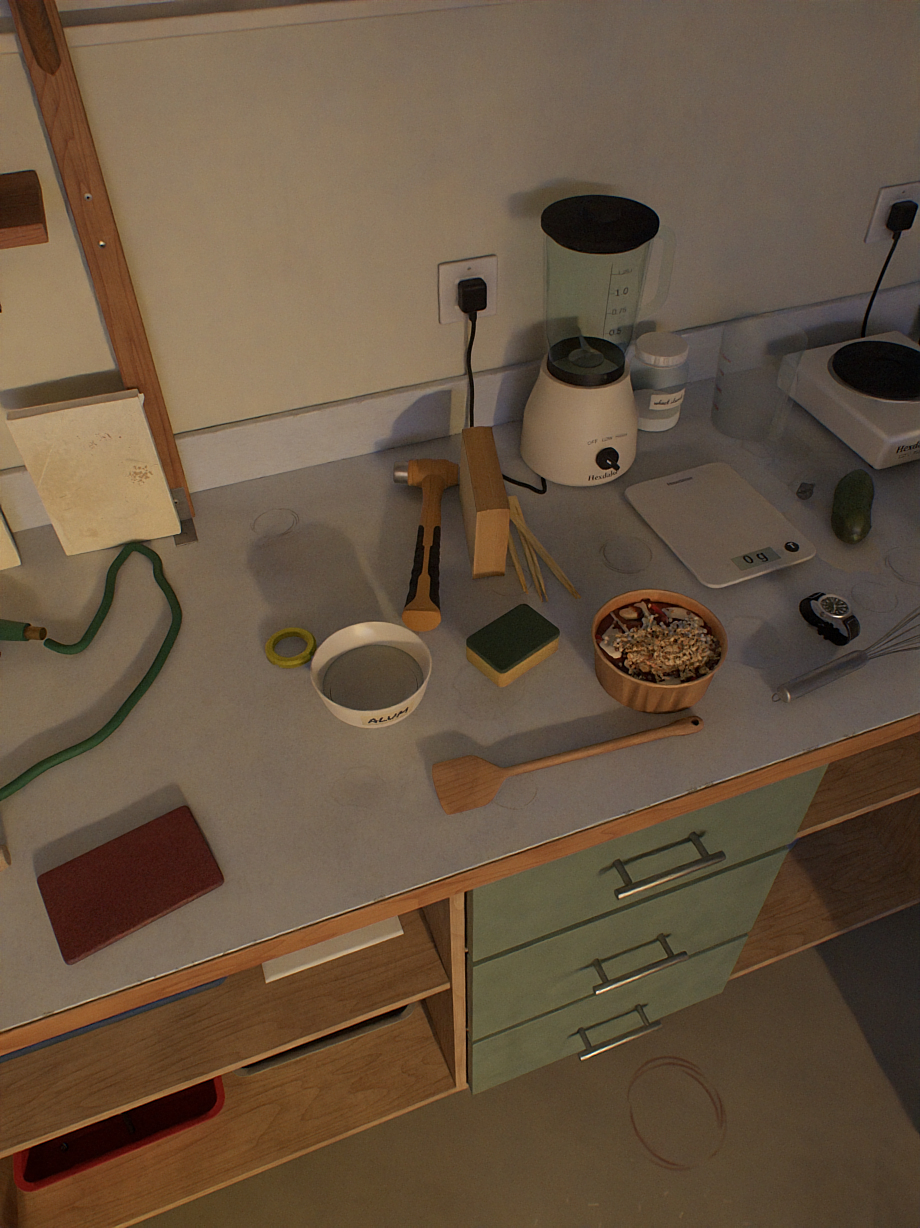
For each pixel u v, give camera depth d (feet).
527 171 3.846
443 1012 4.462
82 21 2.971
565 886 3.483
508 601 3.716
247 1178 4.858
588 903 3.664
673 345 4.340
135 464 3.724
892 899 5.528
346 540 3.993
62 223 3.348
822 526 4.034
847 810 4.300
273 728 3.268
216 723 3.286
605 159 3.935
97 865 2.857
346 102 3.418
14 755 3.194
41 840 2.955
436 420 4.457
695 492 4.117
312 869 2.874
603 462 4.078
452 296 4.068
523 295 4.235
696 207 4.252
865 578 3.795
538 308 4.310
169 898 2.776
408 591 3.763
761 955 5.290
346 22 3.244
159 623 3.644
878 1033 5.357
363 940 4.073
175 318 3.729
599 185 4.005
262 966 3.994
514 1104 5.103
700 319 4.699
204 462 4.153
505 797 3.056
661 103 3.857
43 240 2.900
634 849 3.483
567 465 4.133
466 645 3.448
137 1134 4.645
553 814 3.008
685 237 4.339
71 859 2.905
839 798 4.347
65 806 3.045
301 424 4.201
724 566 3.767
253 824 2.990
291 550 3.949
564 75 3.637
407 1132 5.008
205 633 3.603
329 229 3.711
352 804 3.041
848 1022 5.402
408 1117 5.061
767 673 3.432
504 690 3.384
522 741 3.219
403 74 3.424
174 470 3.915
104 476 3.722
